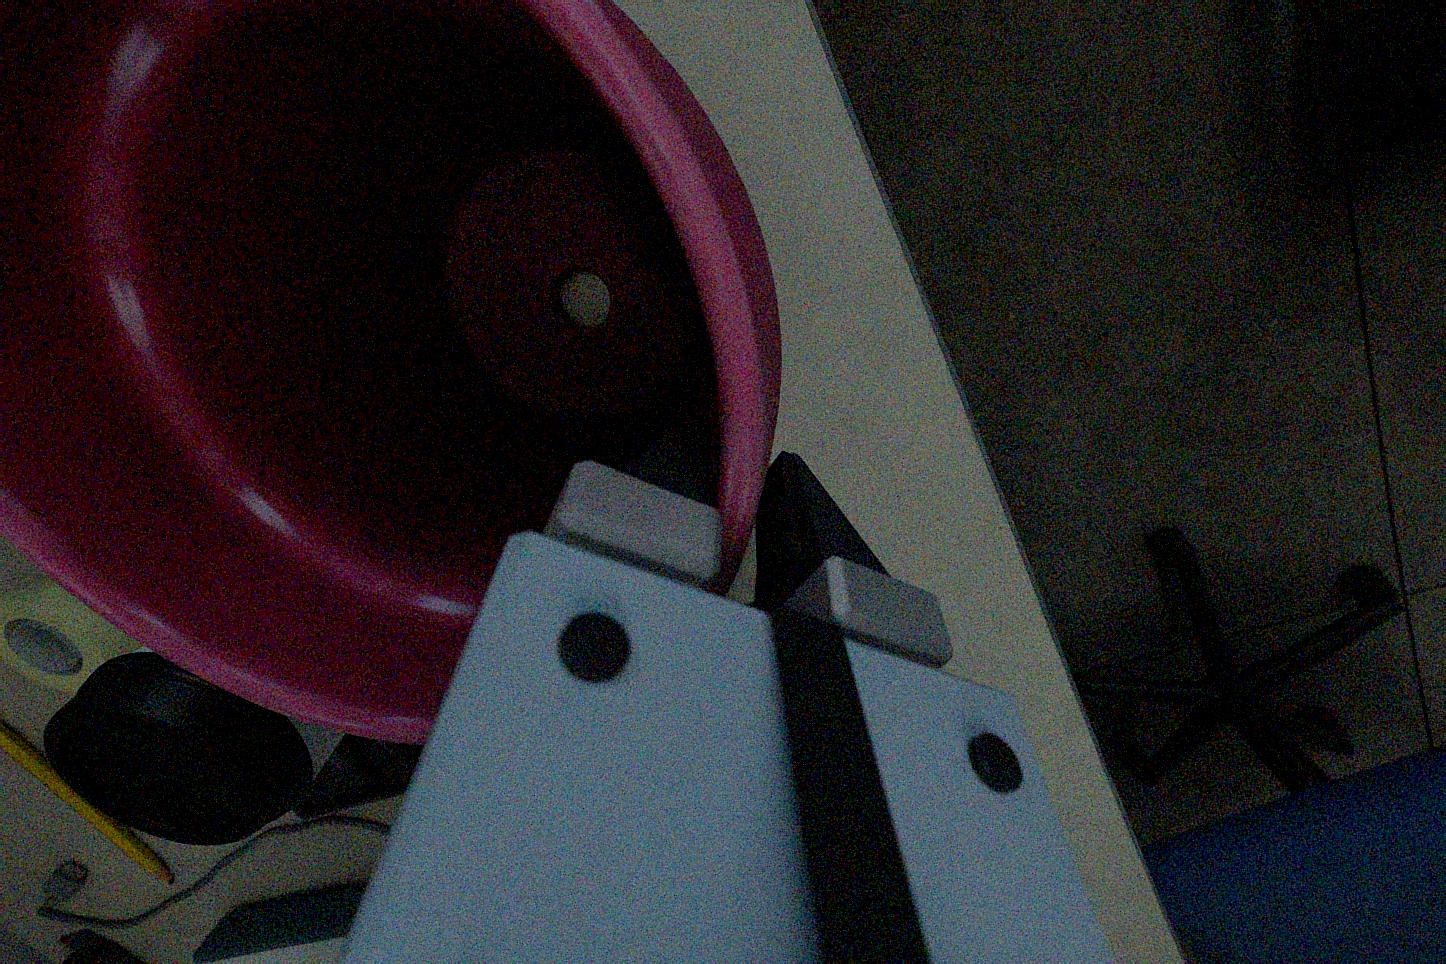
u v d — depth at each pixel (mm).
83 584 109
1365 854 639
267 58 108
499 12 92
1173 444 944
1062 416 946
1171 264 839
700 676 55
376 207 159
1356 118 697
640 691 51
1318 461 929
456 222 185
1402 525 956
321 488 147
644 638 55
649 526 70
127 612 112
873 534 228
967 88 782
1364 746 1138
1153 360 895
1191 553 969
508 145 169
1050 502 1008
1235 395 902
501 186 180
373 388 169
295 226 142
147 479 123
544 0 62
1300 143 768
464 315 198
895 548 229
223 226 128
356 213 155
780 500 104
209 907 406
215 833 175
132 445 123
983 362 926
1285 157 776
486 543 158
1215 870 686
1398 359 859
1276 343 867
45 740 159
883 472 217
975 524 221
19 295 107
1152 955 311
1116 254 842
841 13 764
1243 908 692
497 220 184
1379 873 644
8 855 403
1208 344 877
